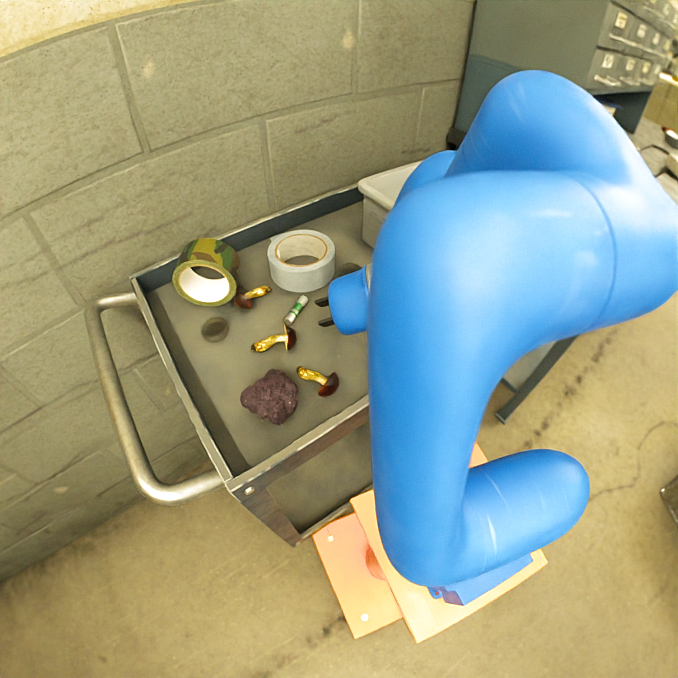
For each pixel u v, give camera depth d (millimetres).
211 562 980
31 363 541
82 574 908
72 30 295
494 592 388
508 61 625
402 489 163
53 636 760
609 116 143
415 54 630
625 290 123
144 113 427
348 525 1056
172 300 568
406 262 123
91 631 796
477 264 110
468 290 112
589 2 424
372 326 152
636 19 489
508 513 209
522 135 163
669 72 1493
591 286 117
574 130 141
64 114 356
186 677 749
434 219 117
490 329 115
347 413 400
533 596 889
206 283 573
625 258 117
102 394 705
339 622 878
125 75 376
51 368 577
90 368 642
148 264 596
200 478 354
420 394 132
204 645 817
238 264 541
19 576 862
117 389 399
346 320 416
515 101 162
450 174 238
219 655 801
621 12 436
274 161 624
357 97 633
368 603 904
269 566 982
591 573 907
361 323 413
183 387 419
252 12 412
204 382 473
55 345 558
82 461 783
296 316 546
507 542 203
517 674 740
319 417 443
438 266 114
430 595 392
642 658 690
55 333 544
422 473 148
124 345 669
